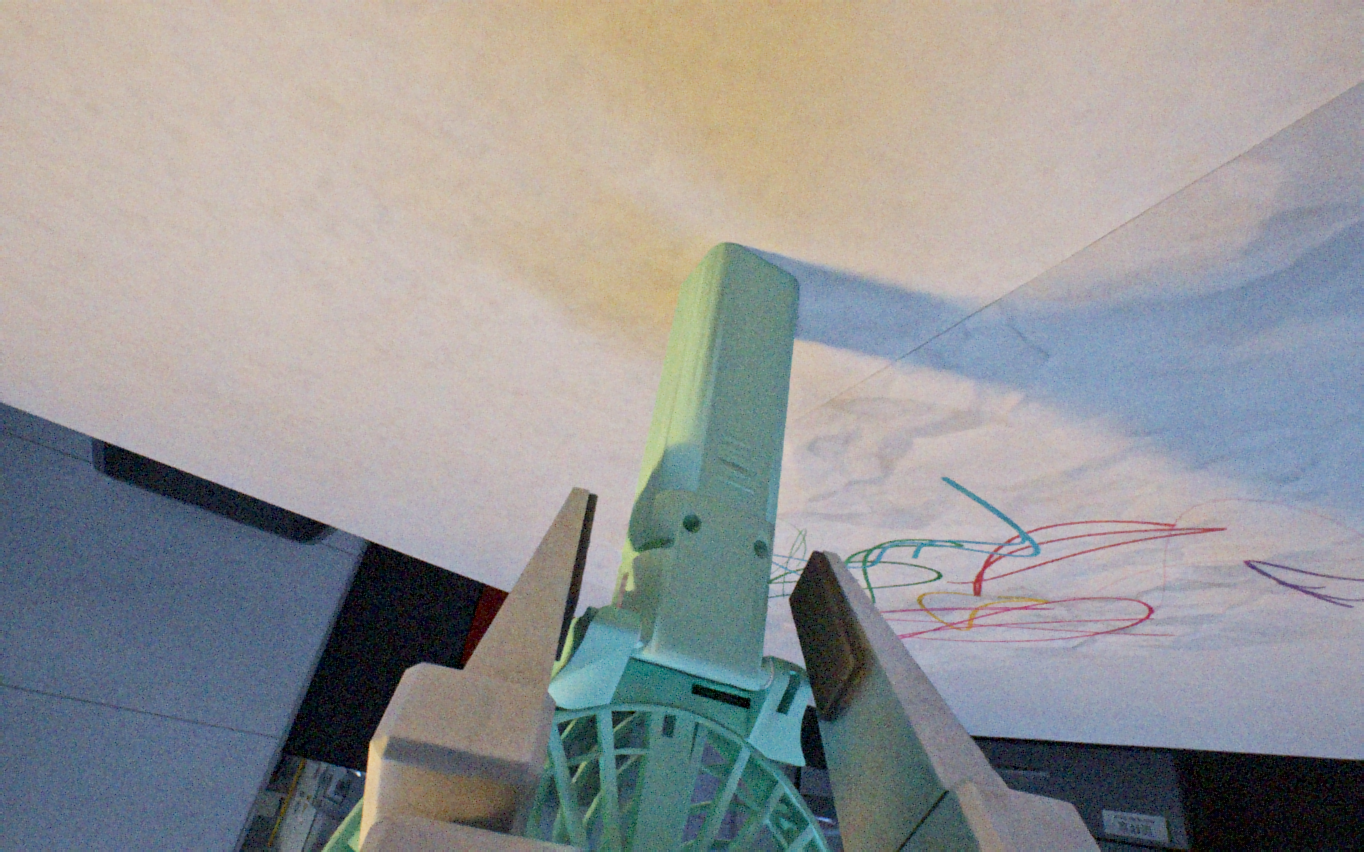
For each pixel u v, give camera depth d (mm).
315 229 176
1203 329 151
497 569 451
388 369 235
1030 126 117
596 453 265
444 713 62
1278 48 100
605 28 116
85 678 840
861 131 124
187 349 250
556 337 200
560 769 102
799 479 252
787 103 122
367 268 187
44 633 826
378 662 1222
